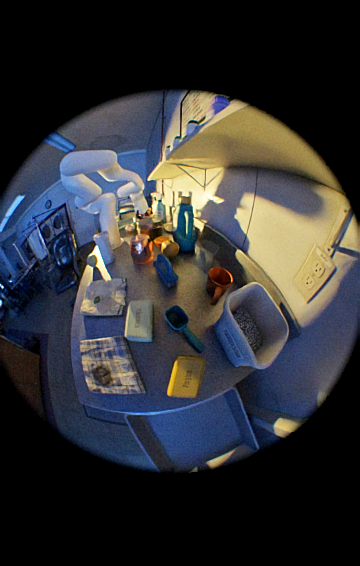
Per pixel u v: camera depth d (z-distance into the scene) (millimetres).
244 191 182
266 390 113
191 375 140
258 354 138
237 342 141
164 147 406
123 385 124
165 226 666
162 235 580
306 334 68
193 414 141
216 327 218
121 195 366
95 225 2482
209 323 252
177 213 384
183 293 316
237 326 136
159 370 171
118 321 248
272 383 108
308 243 65
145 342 217
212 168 226
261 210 166
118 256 446
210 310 278
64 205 1256
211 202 357
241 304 243
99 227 2612
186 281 348
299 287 109
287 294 153
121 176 232
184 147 91
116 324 241
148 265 399
